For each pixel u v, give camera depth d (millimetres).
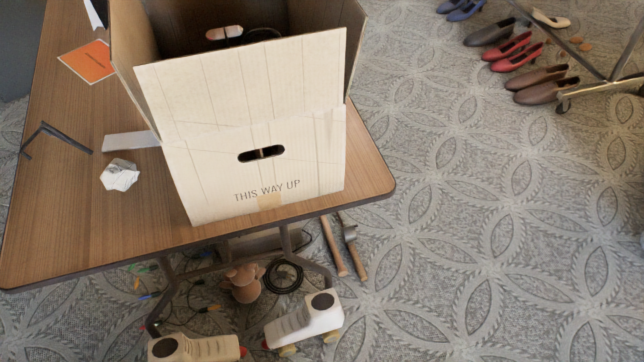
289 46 655
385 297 1587
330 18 798
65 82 1206
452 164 1989
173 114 685
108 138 1053
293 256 1294
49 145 1051
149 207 926
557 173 1942
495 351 1458
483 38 2548
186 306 1581
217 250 1727
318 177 888
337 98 758
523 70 2418
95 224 902
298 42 654
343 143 841
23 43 2247
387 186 949
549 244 1714
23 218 915
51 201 943
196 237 876
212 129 730
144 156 1022
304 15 927
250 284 1509
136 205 931
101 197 947
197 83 655
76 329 1537
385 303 1572
